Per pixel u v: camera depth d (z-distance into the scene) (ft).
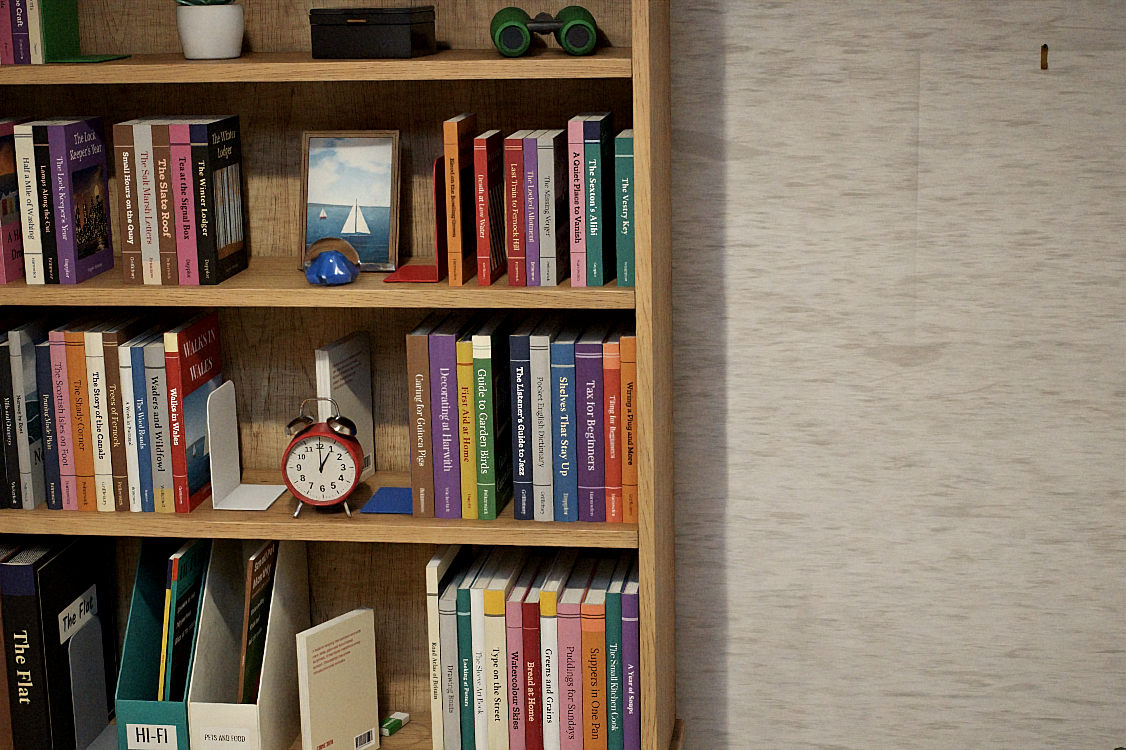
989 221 8.090
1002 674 8.515
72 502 8.100
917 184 8.099
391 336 8.478
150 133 7.673
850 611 8.552
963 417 8.288
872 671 8.598
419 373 7.746
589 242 7.514
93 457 8.045
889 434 8.351
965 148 8.038
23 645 8.023
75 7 8.018
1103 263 8.060
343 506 8.075
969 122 8.012
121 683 8.164
